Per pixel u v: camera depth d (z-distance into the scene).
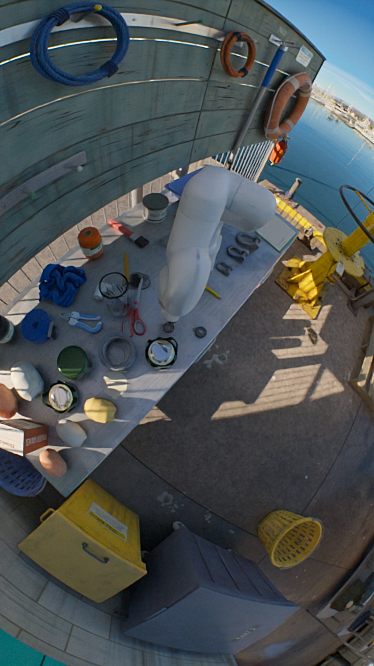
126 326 0.662
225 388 1.539
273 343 1.716
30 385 0.484
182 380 1.509
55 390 0.516
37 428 0.457
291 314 1.838
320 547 1.151
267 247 0.868
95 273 0.701
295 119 0.974
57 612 0.266
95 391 0.587
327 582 0.951
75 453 0.519
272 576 1.022
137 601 0.493
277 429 1.498
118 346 0.639
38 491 0.810
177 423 1.411
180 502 1.228
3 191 0.348
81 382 0.588
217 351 1.616
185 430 1.404
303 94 0.738
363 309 2.082
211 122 0.696
